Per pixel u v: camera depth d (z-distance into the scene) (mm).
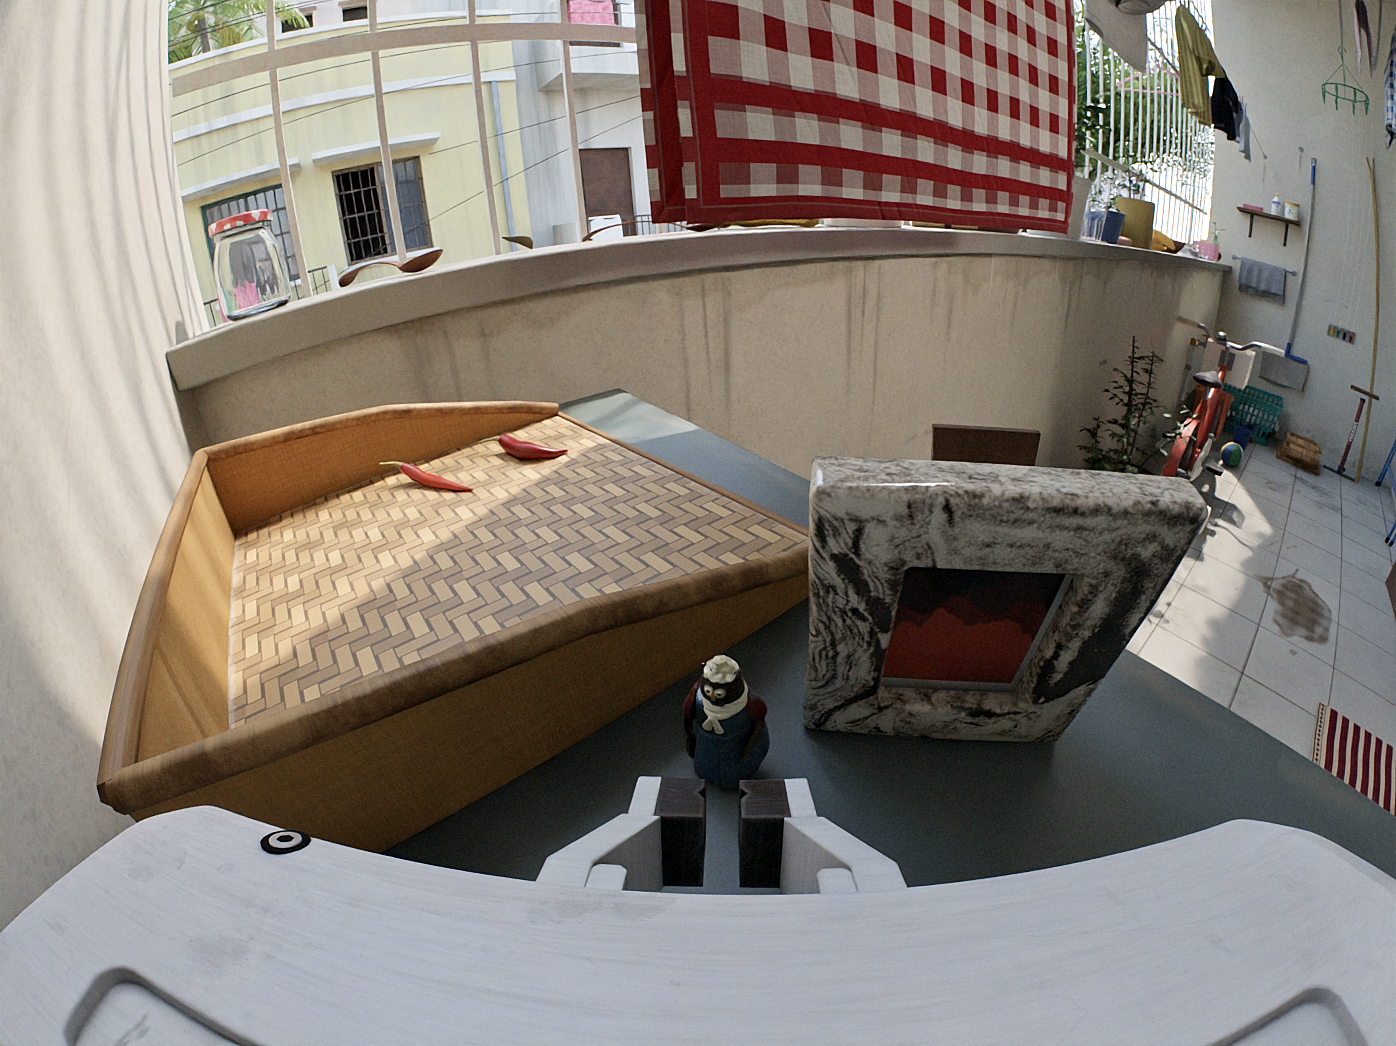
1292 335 2241
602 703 194
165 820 60
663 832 99
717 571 213
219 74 362
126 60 210
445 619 255
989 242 887
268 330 385
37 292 147
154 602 158
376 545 320
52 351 165
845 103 431
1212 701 177
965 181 558
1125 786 156
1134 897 54
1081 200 1087
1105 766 164
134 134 257
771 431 837
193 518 252
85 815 117
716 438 442
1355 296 1802
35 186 129
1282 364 2361
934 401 1055
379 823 147
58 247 164
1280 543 1613
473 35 507
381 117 503
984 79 507
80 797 119
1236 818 132
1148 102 1534
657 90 377
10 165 101
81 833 110
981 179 572
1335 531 1633
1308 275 2029
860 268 805
